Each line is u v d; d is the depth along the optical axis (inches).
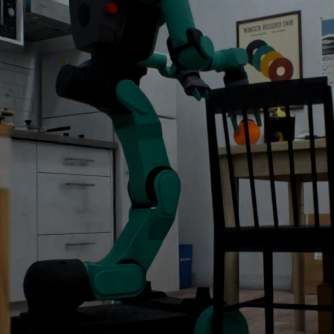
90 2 95.37
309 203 185.82
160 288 168.90
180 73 119.41
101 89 95.22
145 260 97.46
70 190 146.72
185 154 207.02
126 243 97.06
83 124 165.48
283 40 191.74
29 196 136.87
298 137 115.56
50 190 141.79
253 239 85.86
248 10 198.27
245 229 85.97
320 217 181.79
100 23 93.86
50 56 172.10
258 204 193.67
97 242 153.01
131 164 100.53
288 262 188.15
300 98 81.62
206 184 202.74
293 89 82.01
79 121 166.17
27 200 136.38
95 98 95.32
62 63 169.24
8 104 165.78
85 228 149.99
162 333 89.97
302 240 82.82
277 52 192.52
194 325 92.87
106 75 95.32
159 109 172.56
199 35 93.24
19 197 134.68
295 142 96.59
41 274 88.57
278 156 99.55
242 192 196.47
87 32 96.54
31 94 172.22
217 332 86.16
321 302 101.60
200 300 94.52
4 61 165.45
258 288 191.83
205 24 205.57
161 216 97.64
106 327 86.48
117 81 96.61
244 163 102.35
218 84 202.26
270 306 91.68
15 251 133.10
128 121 101.51
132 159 100.02
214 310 86.72
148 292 105.65
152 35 97.87
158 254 168.96
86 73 93.72
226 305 93.05
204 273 201.02
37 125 173.93
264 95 83.46
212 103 87.47
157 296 106.29
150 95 169.71
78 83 93.26
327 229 80.98
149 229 98.10
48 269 89.22
